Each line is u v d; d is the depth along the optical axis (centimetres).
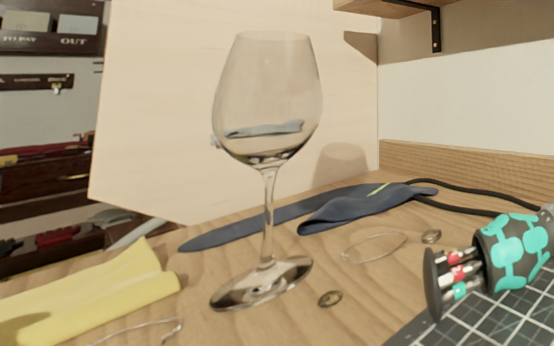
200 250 31.9
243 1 48.4
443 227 33.3
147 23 39.8
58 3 139.7
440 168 49.7
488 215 34.3
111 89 36.7
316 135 54.4
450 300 19.4
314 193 47.8
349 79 60.7
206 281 26.3
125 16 38.3
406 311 21.1
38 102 132.8
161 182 38.9
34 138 130.9
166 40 40.9
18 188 109.4
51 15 137.8
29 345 19.5
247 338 19.7
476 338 18.2
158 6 40.8
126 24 38.3
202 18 44.2
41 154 124.1
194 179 41.4
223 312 22.3
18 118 128.6
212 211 42.4
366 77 63.7
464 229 32.5
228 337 19.9
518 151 42.8
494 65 46.6
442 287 19.3
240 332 20.3
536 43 42.3
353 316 21.0
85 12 145.5
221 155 43.9
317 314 21.4
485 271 23.0
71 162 119.0
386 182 50.9
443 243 29.9
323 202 42.9
